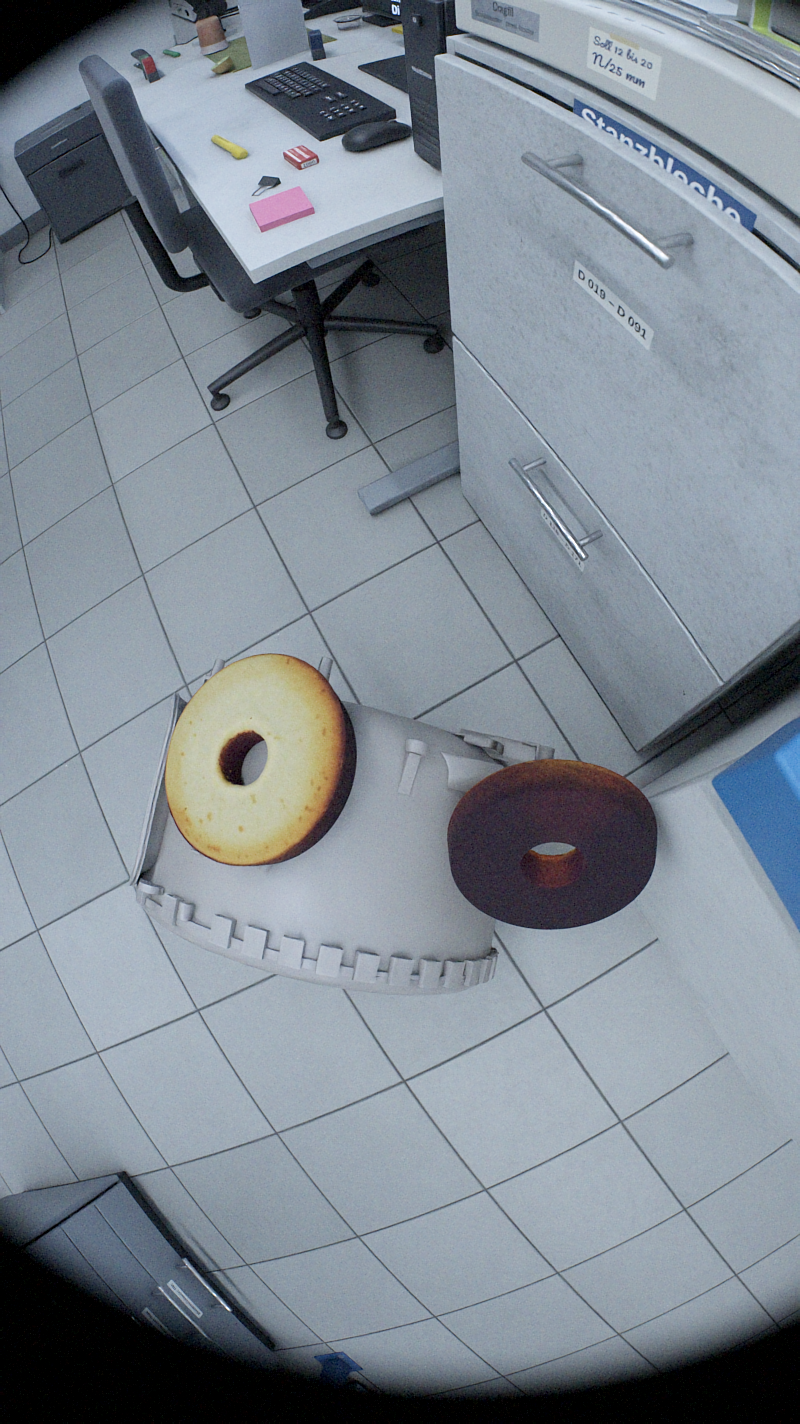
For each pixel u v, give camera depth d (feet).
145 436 4.930
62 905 3.826
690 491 1.913
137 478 4.803
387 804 2.421
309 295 4.413
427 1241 3.104
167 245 2.856
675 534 2.143
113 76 1.790
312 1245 3.077
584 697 4.196
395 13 2.573
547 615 4.066
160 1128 3.346
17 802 4.044
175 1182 3.205
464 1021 3.619
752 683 4.192
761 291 1.162
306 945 2.197
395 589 4.441
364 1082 3.499
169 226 2.731
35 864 3.910
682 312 1.447
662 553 2.302
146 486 4.774
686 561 2.171
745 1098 3.361
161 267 3.461
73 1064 3.463
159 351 5.237
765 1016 2.225
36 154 4.622
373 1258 3.049
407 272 5.396
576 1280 2.949
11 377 5.328
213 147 2.667
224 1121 3.389
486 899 2.433
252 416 4.927
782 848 1.270
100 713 4.234
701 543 2.018
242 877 2.266
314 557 4.529
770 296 1.148
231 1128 3.374
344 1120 3.414
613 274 1.591
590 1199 3.187
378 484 4.530
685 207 1.181
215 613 4.428
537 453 2.841
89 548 4.631
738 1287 2.799
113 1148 3.263
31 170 4.777
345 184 2.426
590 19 0.996
